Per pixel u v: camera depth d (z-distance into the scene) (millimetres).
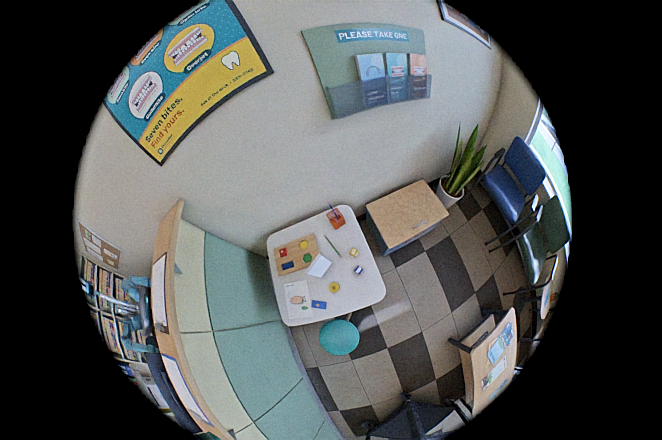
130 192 297
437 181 1227
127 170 227
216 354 400
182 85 178
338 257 808
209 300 565
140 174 292
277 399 445
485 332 459
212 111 306
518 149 364
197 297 504
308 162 650
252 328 731
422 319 862
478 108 484
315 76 340
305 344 1025
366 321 998
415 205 945
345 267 775
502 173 619
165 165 353
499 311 423
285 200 812
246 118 390
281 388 546
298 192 795
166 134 265
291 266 852
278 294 807
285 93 366
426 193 952
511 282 570
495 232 854
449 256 987
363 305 666
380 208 1014
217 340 462
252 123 415
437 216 863
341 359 897
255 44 185
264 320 877
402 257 1127
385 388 651
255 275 1061
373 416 482
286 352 855
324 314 697
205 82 217
